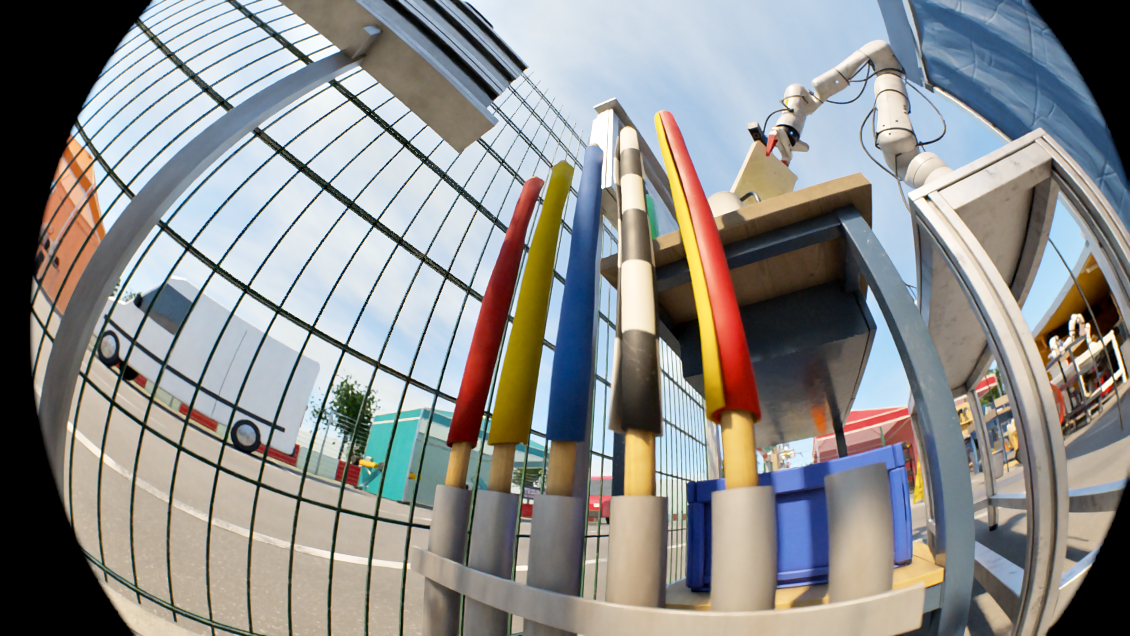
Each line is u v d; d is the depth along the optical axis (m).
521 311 0.404
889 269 0.337
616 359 0.300
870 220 0.432
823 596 0.214
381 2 0.336
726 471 0.199
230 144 0.192
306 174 0.333
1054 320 1.943
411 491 8.762
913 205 0.263
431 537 0.289
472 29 0.596
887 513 0.120
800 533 0.319
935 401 0.238
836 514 0.140
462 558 0.289
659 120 0.481
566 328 0.343
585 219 0.440
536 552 0.223
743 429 0.204
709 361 0.237
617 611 0.162
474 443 0.365
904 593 0.080
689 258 0.303
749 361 0.232
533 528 0.239
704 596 0.311
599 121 1.205
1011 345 0.137
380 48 0.348
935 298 0.340
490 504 0.276
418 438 9.659
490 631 0.205
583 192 0.482
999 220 0.221
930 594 0.134
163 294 2.693
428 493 9.224
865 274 0.381
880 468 0.135
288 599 0.170
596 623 0.162
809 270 0.559
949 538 0.155
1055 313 1.806
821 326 0.548
